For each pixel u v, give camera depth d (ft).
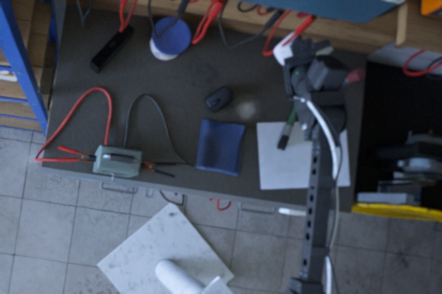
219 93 4.079
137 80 4.196
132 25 4.217
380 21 3.484
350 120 4.183
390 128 4.411
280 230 6.922
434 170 3.922
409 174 4.085
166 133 4.177
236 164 4.145
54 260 6.904
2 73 4.084
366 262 6.902
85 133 4.177
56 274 6.895
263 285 6.889
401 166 4.118
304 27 2.820
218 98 4.081
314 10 2.465
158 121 4.181
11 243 6.914
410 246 6.910
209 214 6.931
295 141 4.172
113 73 4.199
